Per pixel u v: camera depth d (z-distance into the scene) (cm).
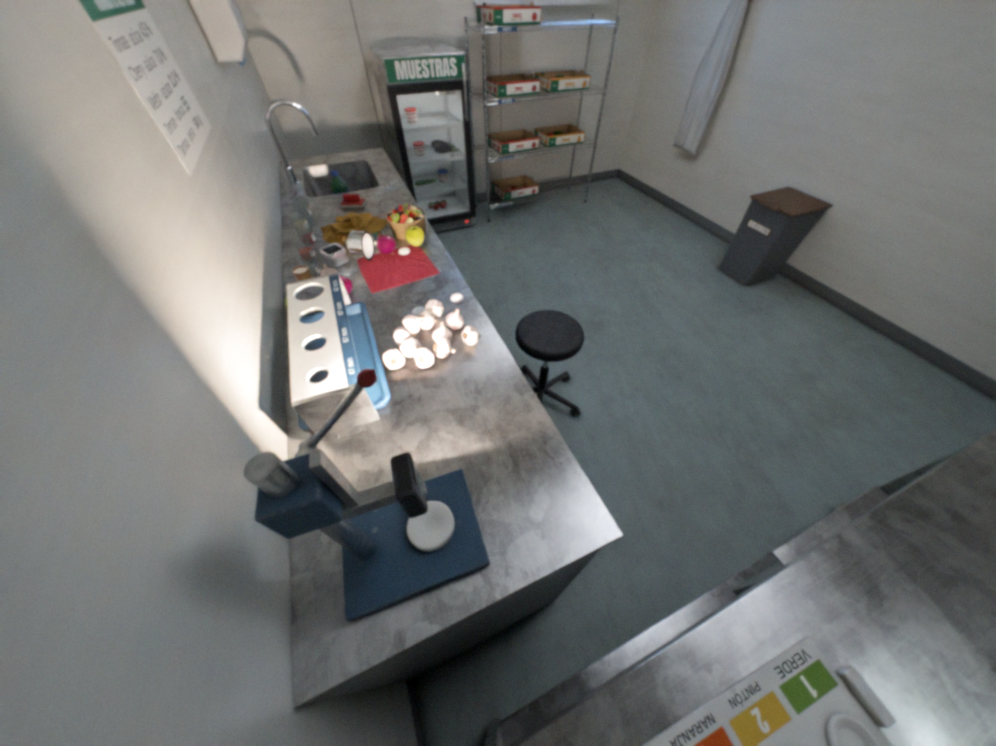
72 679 27.2
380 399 90.4
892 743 51.1
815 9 222.9
